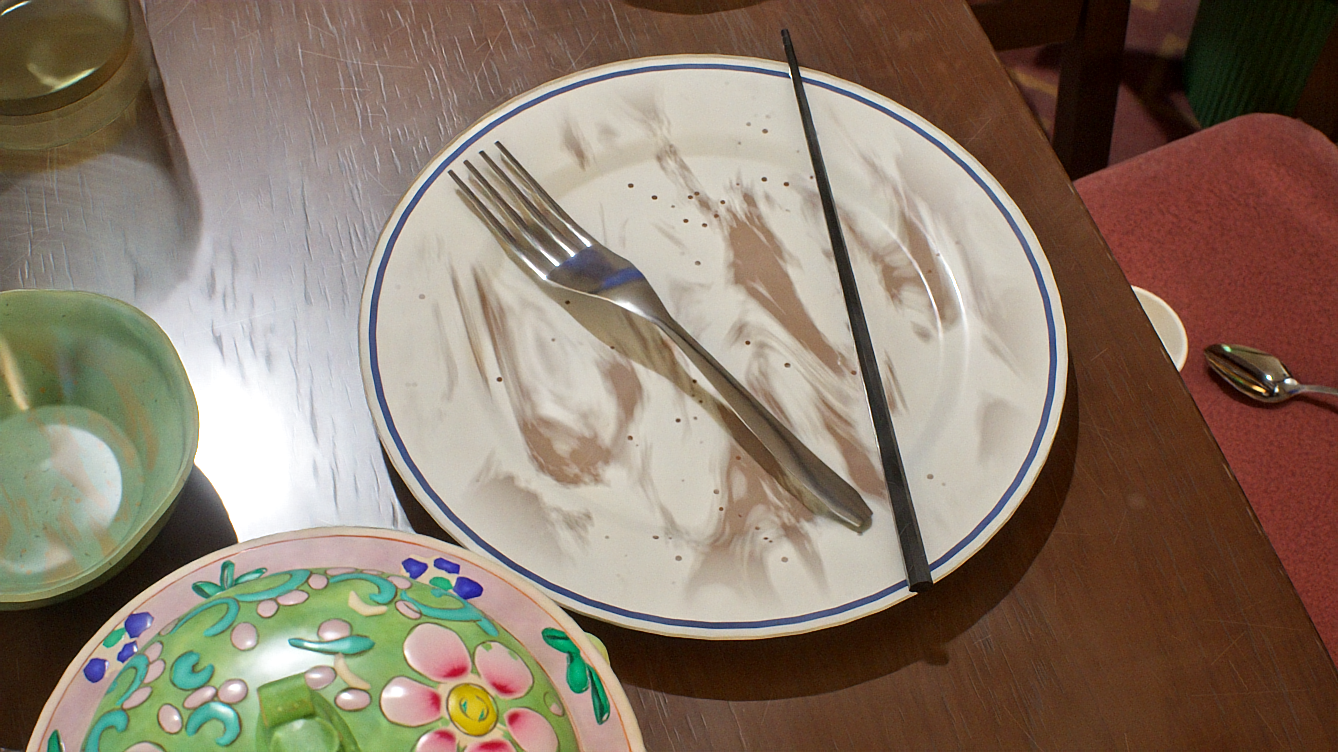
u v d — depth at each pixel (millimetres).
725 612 526
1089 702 530
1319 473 900
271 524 554
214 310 598
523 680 385
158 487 536
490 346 585
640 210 620
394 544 418
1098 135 1285
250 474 563
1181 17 1727
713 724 523
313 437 572
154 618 404
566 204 619
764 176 630
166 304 599
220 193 627
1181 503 571
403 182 632
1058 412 568
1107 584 553
